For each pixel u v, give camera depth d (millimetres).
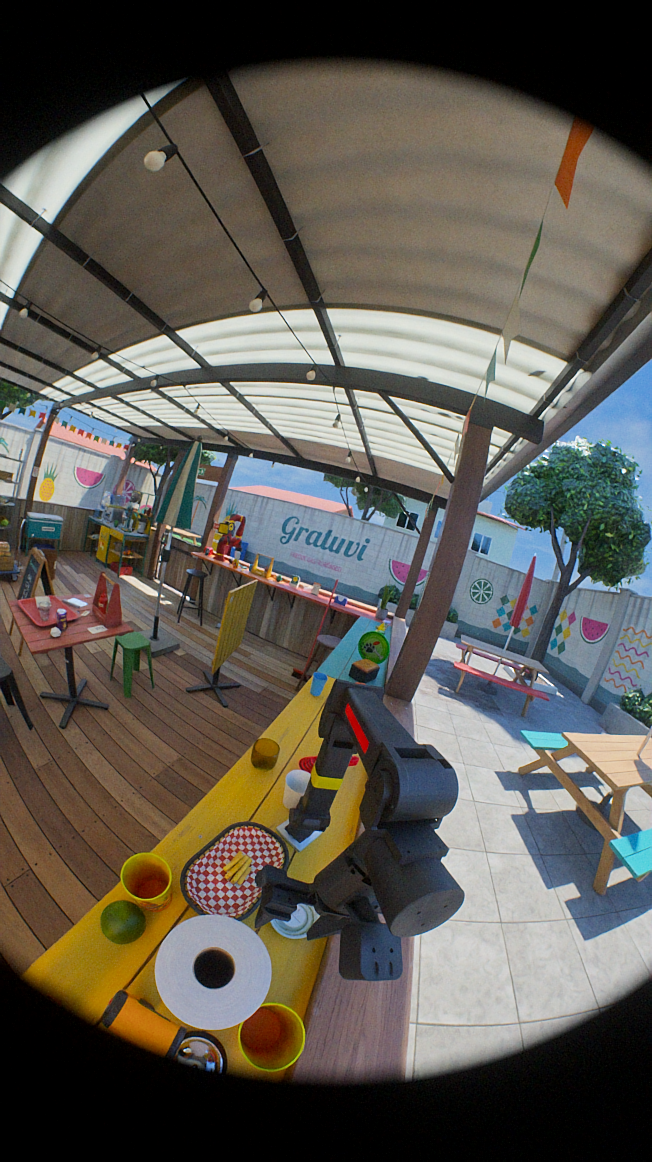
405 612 3245
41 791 533
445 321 753
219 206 338
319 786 378
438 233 376
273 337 1203
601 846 732
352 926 89
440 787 159
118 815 696
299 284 741
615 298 264
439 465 1178
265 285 756
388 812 151
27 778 531
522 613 3722
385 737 237
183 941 79
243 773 567
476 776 1749
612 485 3336
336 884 133
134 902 146
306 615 3577
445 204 263
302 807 400
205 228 424
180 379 1583
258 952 92
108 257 439
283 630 3667
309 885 140
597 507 3494
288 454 3861
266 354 1400
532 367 768
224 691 2213
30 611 921
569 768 1788
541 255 298
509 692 3987
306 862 351
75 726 1025
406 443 2195
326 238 485
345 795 585
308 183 274
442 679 4059
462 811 1333
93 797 701
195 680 2191
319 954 154
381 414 1876
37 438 4207
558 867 696
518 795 1472
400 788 155
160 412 2968
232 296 845
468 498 1093
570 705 3685
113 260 468
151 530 4351
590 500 3627
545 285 390
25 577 1349
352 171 223
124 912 109
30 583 1304
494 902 582
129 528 4146
